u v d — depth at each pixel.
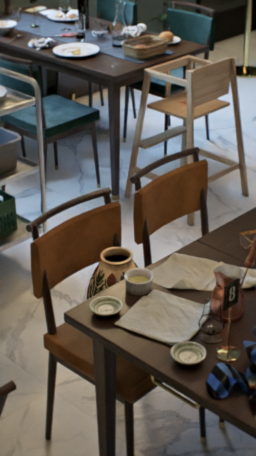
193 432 3.039
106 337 2.263
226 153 5.372
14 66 4.350
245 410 1.991
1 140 3.975
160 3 6.843
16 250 4.257
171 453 2.943
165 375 2.118
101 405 2.509
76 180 5.016
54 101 4.842
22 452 2.951
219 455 2.932
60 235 2.729
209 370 2.131
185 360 2.155
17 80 4.370
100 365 2.438
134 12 5.600
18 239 3.939
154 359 2.174
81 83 6.319
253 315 2.352
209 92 4.401
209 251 2.681
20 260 4.166
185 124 4.913
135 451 2.953
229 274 2.341
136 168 4.682
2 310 3.765
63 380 3.314
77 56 4.591
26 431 3.049
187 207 3.226
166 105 4.525
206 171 3.214
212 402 2.019
